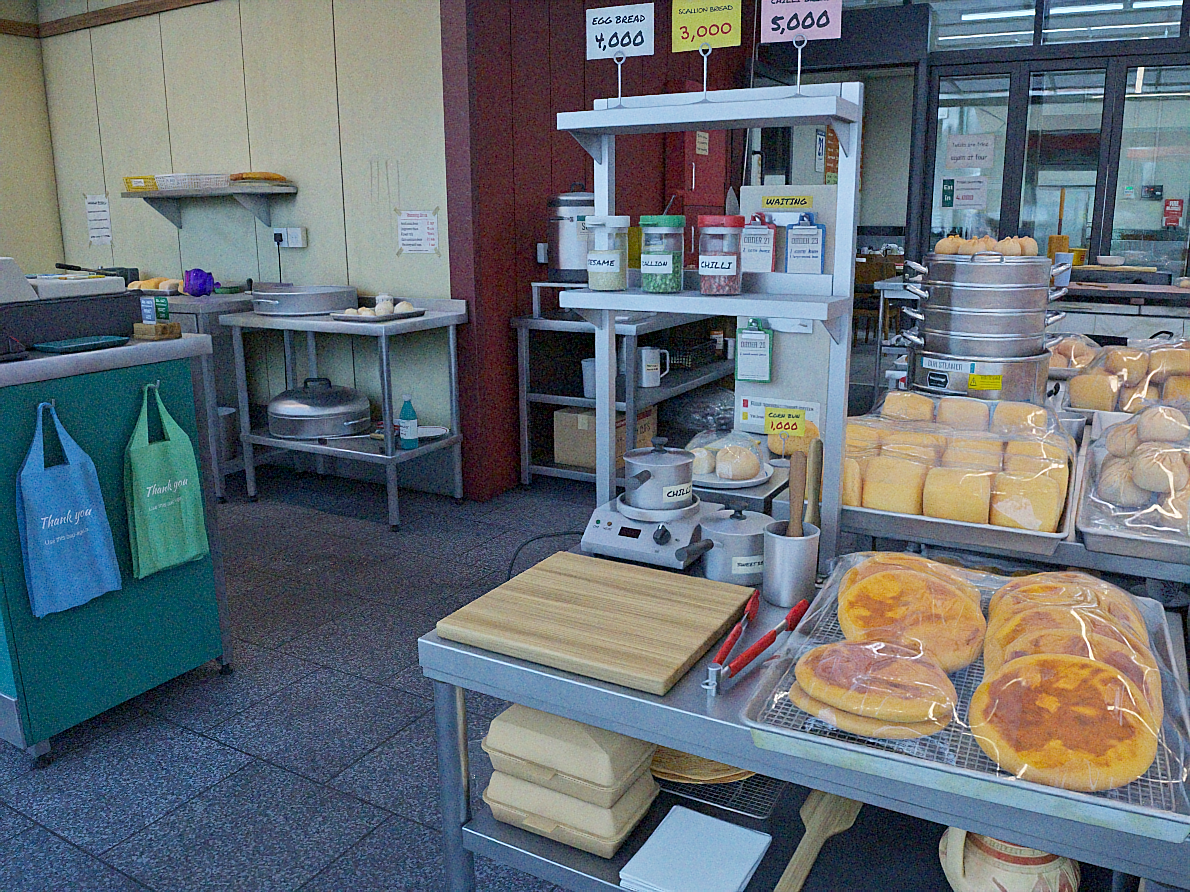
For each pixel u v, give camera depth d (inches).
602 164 57.01
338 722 86.78
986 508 52.16
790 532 52.10
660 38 192.04
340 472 169.81
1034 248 76.41
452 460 152.31
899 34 229.66
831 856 47.25
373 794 75.74
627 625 47.11
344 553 131.19
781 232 76.37
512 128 150.54
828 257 74.92
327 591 117.72
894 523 54.86
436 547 133.52
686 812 50.09
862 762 35.34
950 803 35.36
